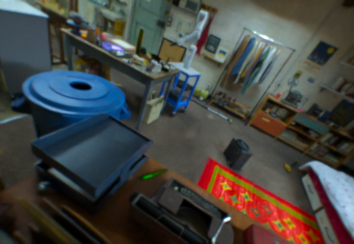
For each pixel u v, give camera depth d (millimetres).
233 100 3456
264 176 2332
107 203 596
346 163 3525
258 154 2758
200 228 591
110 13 3637
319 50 2923
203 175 1917
